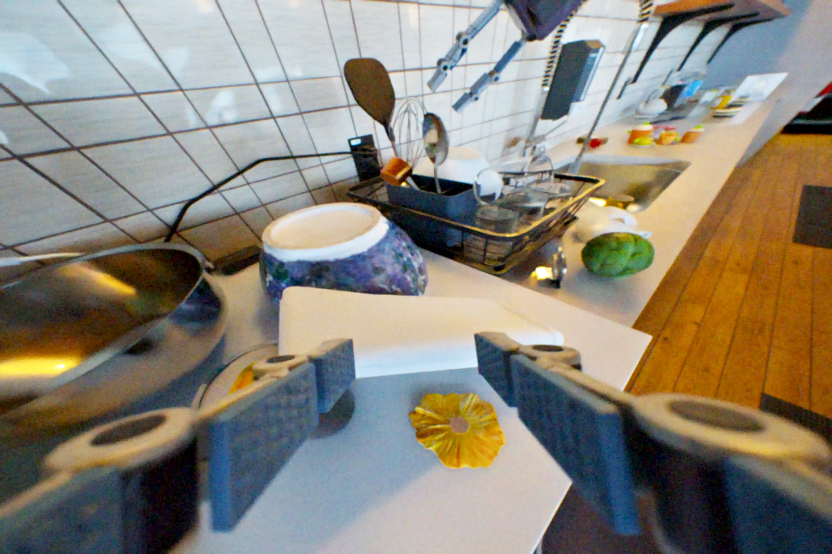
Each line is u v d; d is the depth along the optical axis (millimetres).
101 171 343
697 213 590
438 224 434
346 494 193
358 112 520
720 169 787
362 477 200
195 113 367
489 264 410
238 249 526
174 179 395
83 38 277
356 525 178
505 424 220
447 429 220
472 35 341
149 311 363
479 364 104
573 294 421
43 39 263
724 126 1205
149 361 202
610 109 1438
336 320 173
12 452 243
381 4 436
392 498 188
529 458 199
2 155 287
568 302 408
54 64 275
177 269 345
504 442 206
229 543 177
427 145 339
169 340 212
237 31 347
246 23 348
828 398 903
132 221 392
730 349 1085
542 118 990
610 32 961
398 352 147
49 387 276
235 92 382
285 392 58
